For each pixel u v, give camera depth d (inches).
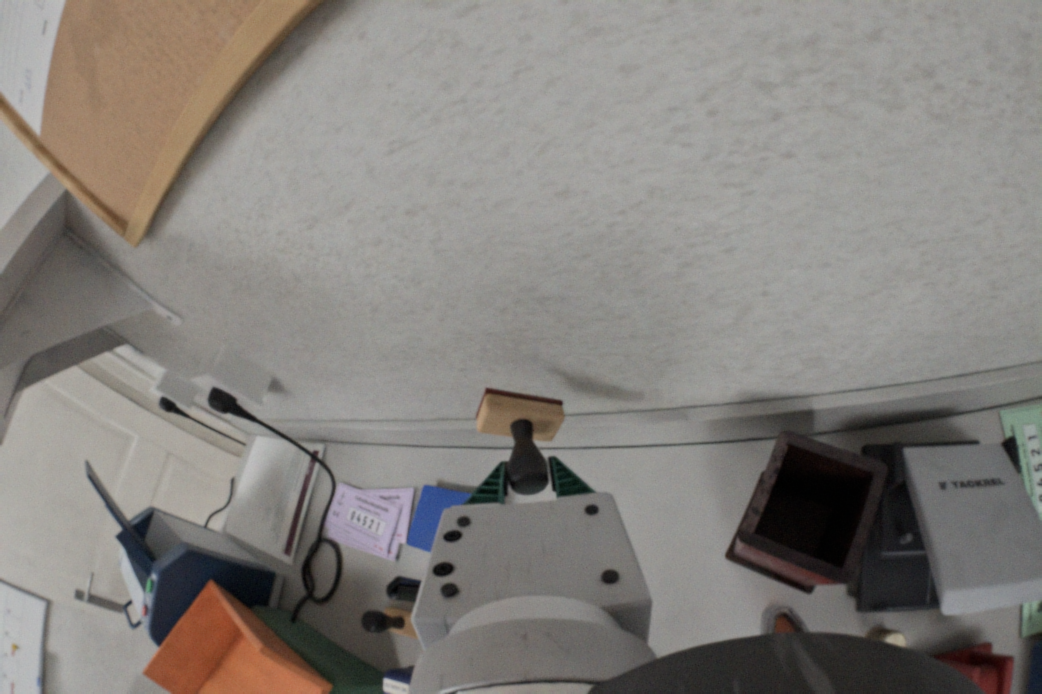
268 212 7.57
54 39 2.48
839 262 6.13
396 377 14.17
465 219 7.22
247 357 15.54
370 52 4.46
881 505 7.96
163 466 46.54
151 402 47.53
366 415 19.03
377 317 10.77
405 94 5.07
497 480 8.83
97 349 16.42
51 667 18.90
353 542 18.49
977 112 2.66
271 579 18.32
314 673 10.16
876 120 3.69
